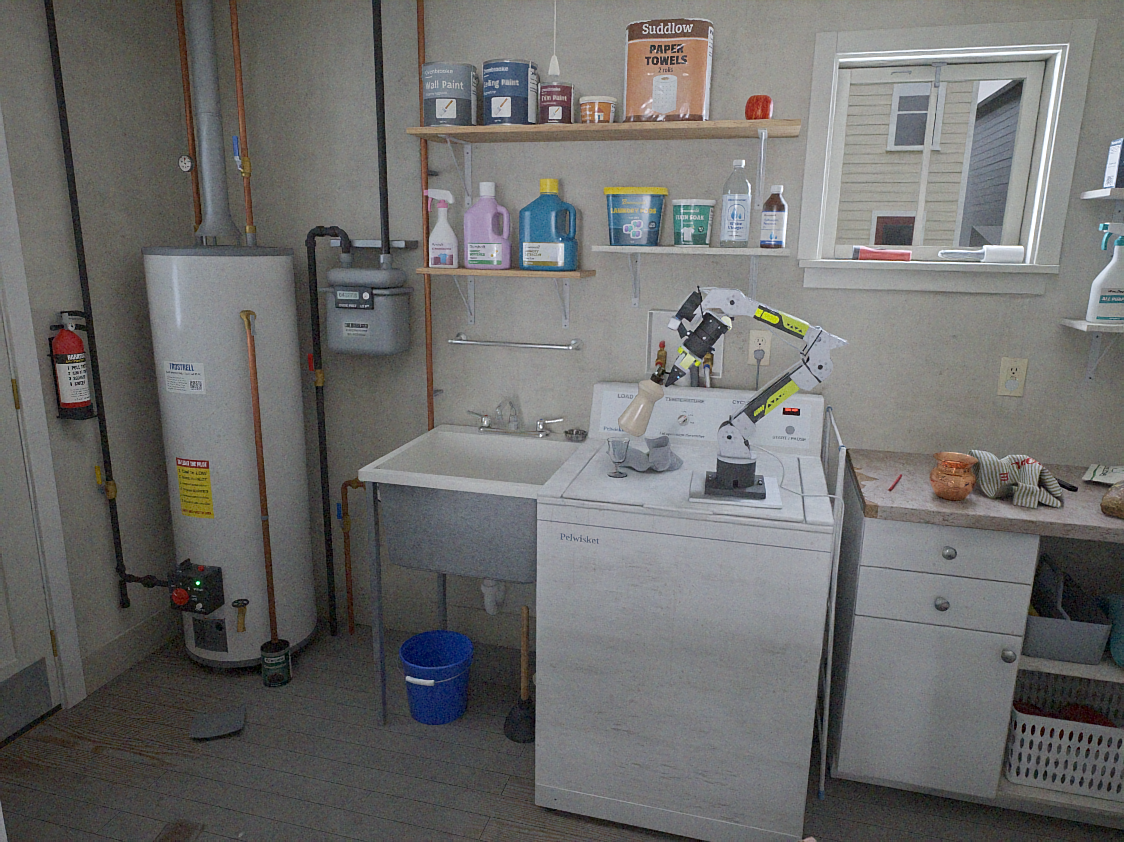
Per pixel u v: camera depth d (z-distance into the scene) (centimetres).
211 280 235.6
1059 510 188.5
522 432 259.8
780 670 179.9
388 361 278.6
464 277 263.9
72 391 234.2
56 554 240.4
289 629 272.7
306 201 273.1
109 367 256.5
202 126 242.6
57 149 232.1
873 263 225.1
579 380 261.2
